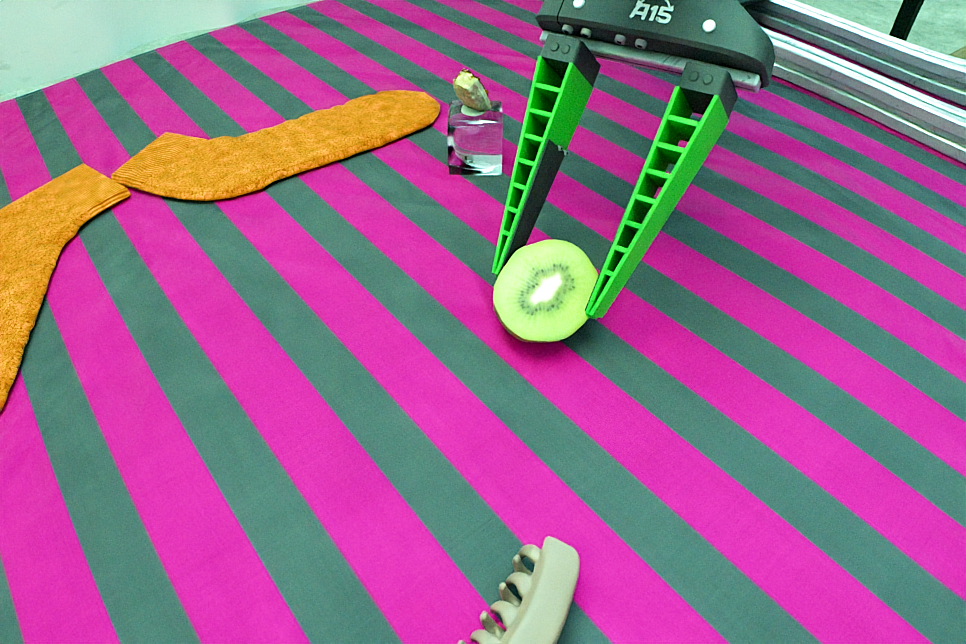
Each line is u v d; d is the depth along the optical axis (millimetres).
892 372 326
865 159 480
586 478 283
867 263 390
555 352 337
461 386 321
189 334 348
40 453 292
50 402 314
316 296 370
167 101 553
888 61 598
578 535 264
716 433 300
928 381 321
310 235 411
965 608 237
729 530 265
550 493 277
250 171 453
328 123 502
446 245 404
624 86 565
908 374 325
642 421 305
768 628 236
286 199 441
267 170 454
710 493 277
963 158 480
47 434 300
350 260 393
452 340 344
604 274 304
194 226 419
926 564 251
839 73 532
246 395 317
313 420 306
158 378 326
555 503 274
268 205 436
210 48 638
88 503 274
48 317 358
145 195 446
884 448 293
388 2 726
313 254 397
